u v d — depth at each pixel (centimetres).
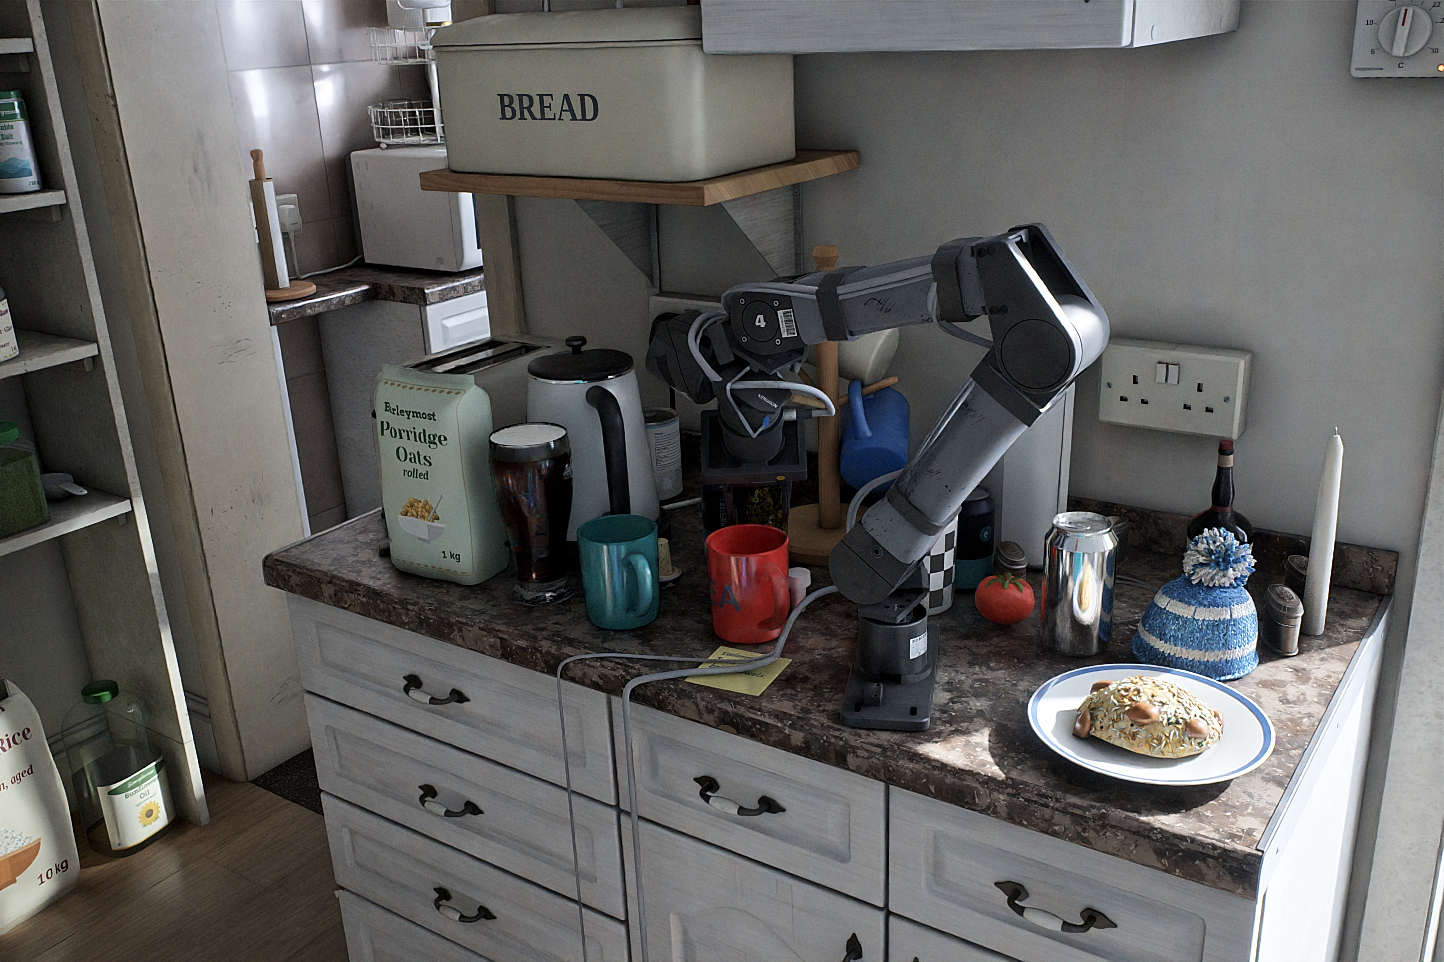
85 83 231.8
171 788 266.4
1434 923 148.4
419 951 167.7
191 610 267.5
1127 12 101.0
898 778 110.8
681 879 133.6
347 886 171.6
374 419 159.1
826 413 122.3
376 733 156.7
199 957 227.5
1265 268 131.0
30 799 236.0
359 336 296.4
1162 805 101.0
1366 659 123.4
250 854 255.0
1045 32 104.4
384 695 153.5
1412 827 138.4
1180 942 102.6
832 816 119.3
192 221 246.7
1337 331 129.1
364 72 302.5
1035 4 104.2
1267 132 127.1
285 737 285.2
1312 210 126.9
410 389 141.8
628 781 128.1
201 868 251.5
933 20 109.3
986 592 129.1
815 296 109.1
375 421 159.0
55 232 226.4
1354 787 133.9
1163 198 134.5
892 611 117.0
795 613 123.6
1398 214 122.9
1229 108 128.3
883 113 149.2
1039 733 107.8
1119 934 105.5
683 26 126.7
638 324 179.3
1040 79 137.9
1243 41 125.8
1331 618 128.9
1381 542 132.9
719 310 166.1
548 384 143.7
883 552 114.5
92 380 234.7
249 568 270.2
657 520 152.6
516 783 144.2
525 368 161.1
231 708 273.0
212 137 247.2
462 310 290.0
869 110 150.1
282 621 279.4
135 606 251.4
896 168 150.4
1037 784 104.3
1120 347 138.2
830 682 121.3
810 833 121.5
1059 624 122.2
